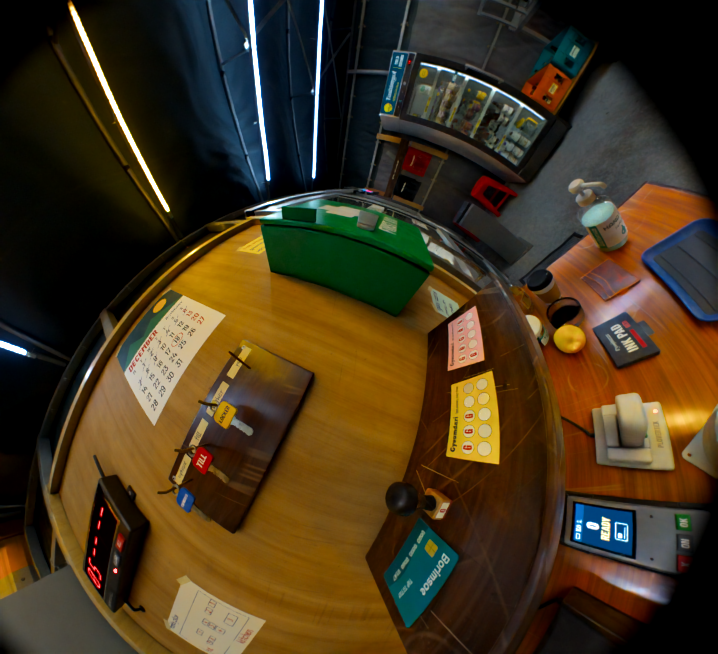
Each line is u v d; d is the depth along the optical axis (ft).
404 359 0.661
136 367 0.544
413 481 0.373
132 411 0.440
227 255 1.016
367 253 0.527
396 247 0.446
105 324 0.749
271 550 0.288
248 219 1.317
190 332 0.663
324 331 0.699
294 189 3.346
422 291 0.930
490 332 0.299
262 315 0.723
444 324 0.592
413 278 0.516
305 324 0.710
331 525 0.354
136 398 0.474
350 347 0.670
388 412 0.553
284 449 0.479
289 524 0.350
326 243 0.564
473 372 0.340
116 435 0.361
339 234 0.502
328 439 0.504
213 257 1.015
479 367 0.319
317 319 0.727
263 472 0.407
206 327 0.679
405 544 0.211
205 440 0.427
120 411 0.422
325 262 0.667
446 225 4.109
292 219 0.512
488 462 0.173
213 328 0.678
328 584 0.215
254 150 1.546
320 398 0.568
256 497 0.389
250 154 1.600
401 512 0.202
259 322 0.704
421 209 4.094
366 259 0.556
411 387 0.602
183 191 1.172
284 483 0.424
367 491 0.417
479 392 0.290
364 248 0.512
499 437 0.176
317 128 2.000
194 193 1.334
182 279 0.885
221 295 0.786
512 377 0.193
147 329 0.661
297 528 0.344
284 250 0.685
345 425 0.528
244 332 0.676
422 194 3.553
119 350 0.575
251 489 0.374
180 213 1.412
